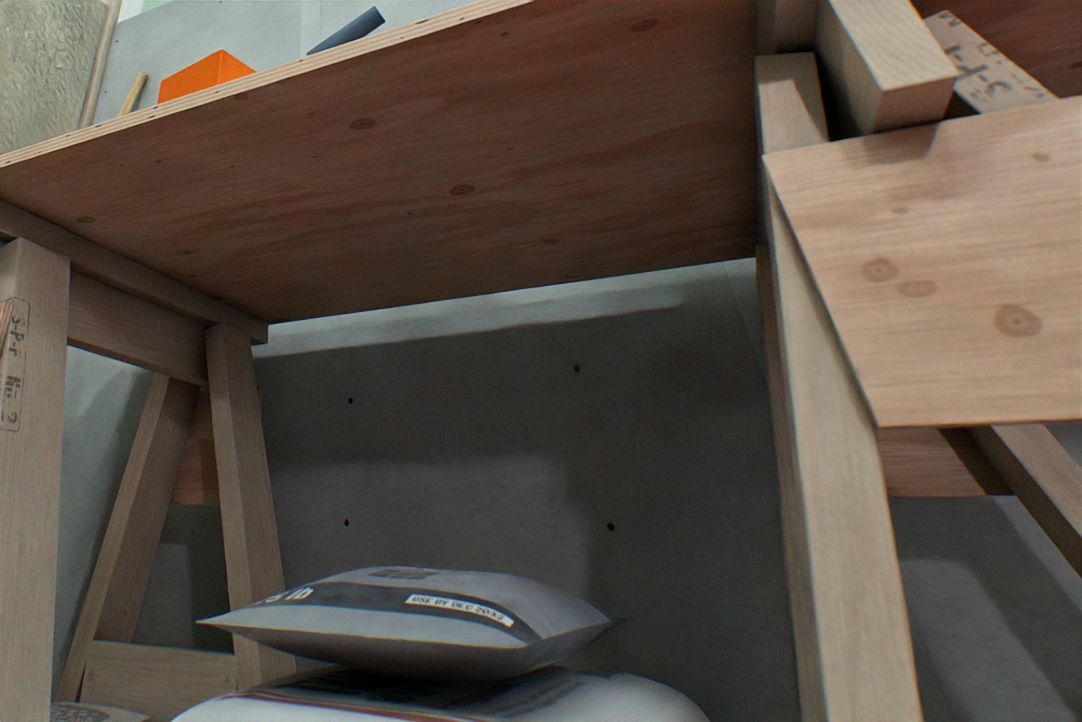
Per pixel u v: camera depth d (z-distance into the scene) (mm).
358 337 1264
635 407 994
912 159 431
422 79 636
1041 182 396
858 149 448
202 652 905
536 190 821
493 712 518
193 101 687
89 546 1315
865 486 374
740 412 932
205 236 962
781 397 746
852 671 341
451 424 1106
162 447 1134
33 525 690
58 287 879
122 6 2332
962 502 789
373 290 1142
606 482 965
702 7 545
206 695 875
